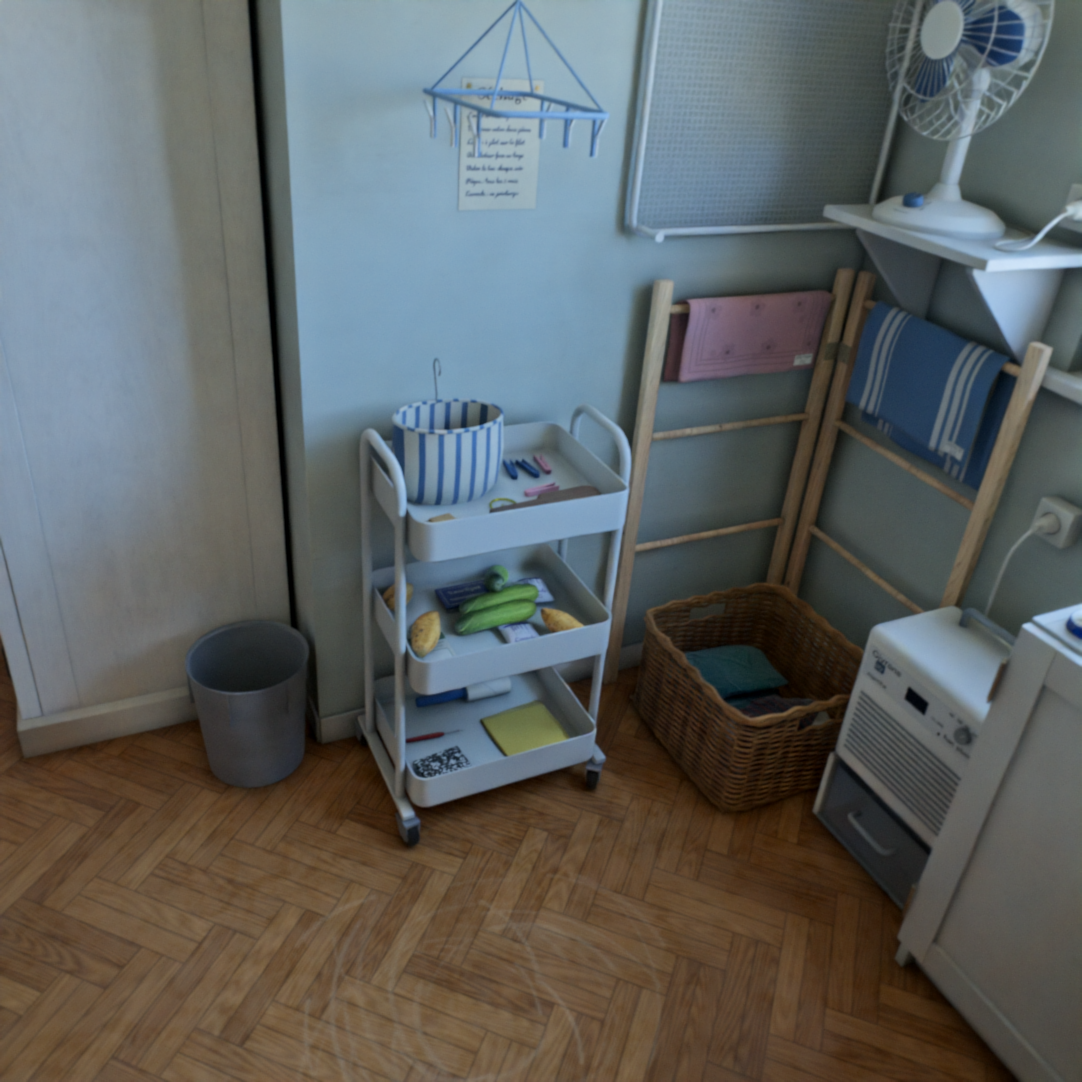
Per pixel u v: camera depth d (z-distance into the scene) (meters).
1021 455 1.830
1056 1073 1.433
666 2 1.622
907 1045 1.595
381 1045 1.529
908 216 1.678
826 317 2.113
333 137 1.515
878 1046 1.590
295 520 1.961
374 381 1.748
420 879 1.812
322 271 1.610
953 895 1.560
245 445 1.889
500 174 1.660
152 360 1.737
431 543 1.552
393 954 1.671
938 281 1.942
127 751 2.042
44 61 1.455
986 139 1.792
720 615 2.315
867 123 1.918
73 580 1.874
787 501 2.332
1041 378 1.703
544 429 1.925
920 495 2.073
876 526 2.207
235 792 1.965
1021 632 1.356
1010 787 1.427
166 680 2.074
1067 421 1.732
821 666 2.238
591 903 1.794
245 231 1.695
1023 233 1.726
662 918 1.777
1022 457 1.829
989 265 1.523
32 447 1.720
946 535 2.025
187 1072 1.470
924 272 1.921
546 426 1.923
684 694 2.066
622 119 1.709
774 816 2.019
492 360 1.832
